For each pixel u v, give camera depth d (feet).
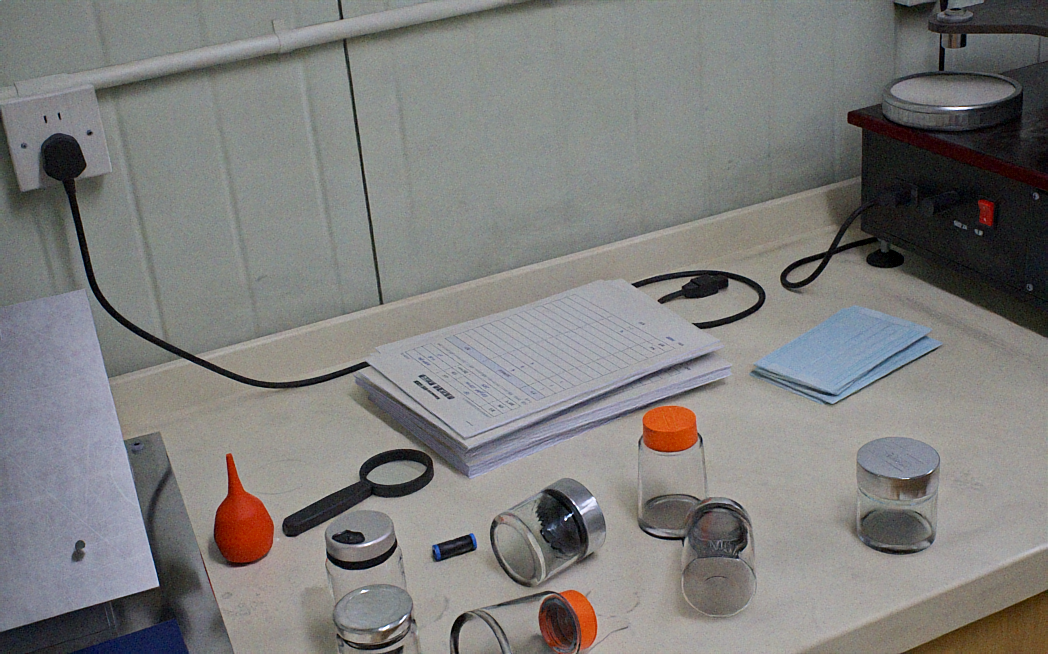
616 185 5.326
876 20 5.615
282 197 4.739
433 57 4.812
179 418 4.712
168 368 4.705
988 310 4.937
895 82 5.217
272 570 3.835
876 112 5.194
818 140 5.690
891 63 5.724
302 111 4.667
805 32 5.479
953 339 4.755
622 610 3.536
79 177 4.302
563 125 5.136
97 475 3.485
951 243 4.957
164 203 4.563
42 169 4.244
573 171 5.219
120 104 4.393
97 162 4.311
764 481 4.035
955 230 4.920
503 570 3.741
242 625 3.616
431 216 5.017
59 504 3.438
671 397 4.549
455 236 5.088
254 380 4.743
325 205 4.821
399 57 4.757
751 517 3.871
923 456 3.620
